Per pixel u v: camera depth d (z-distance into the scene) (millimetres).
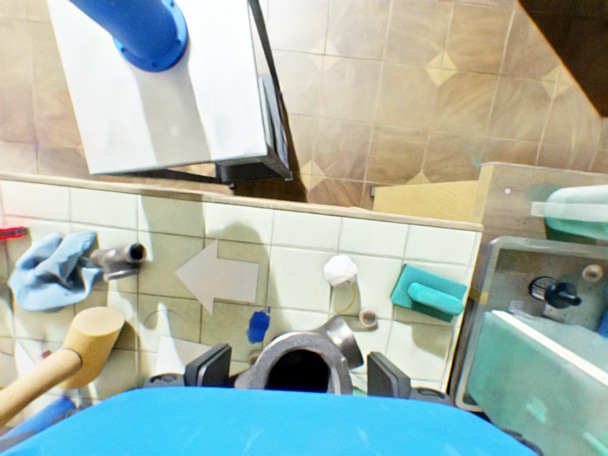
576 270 425
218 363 104
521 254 421
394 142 1157
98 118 395
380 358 110
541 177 401
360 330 384
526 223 414
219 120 394
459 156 1165
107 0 264
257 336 387
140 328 387
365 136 1154
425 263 365
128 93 388
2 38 1099
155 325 386
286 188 1197
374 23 1075
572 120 1134
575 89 1112
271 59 796
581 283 429
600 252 393
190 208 355
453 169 1175
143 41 331
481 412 476
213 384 99
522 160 1165
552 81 1109
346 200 1204
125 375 402
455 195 501
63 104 1143
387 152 1165
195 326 386
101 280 375
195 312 382
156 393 56
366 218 355
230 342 390
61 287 355
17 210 358
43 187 352
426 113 1135
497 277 428
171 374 86
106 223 360
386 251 363
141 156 404
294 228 358
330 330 126
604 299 433
